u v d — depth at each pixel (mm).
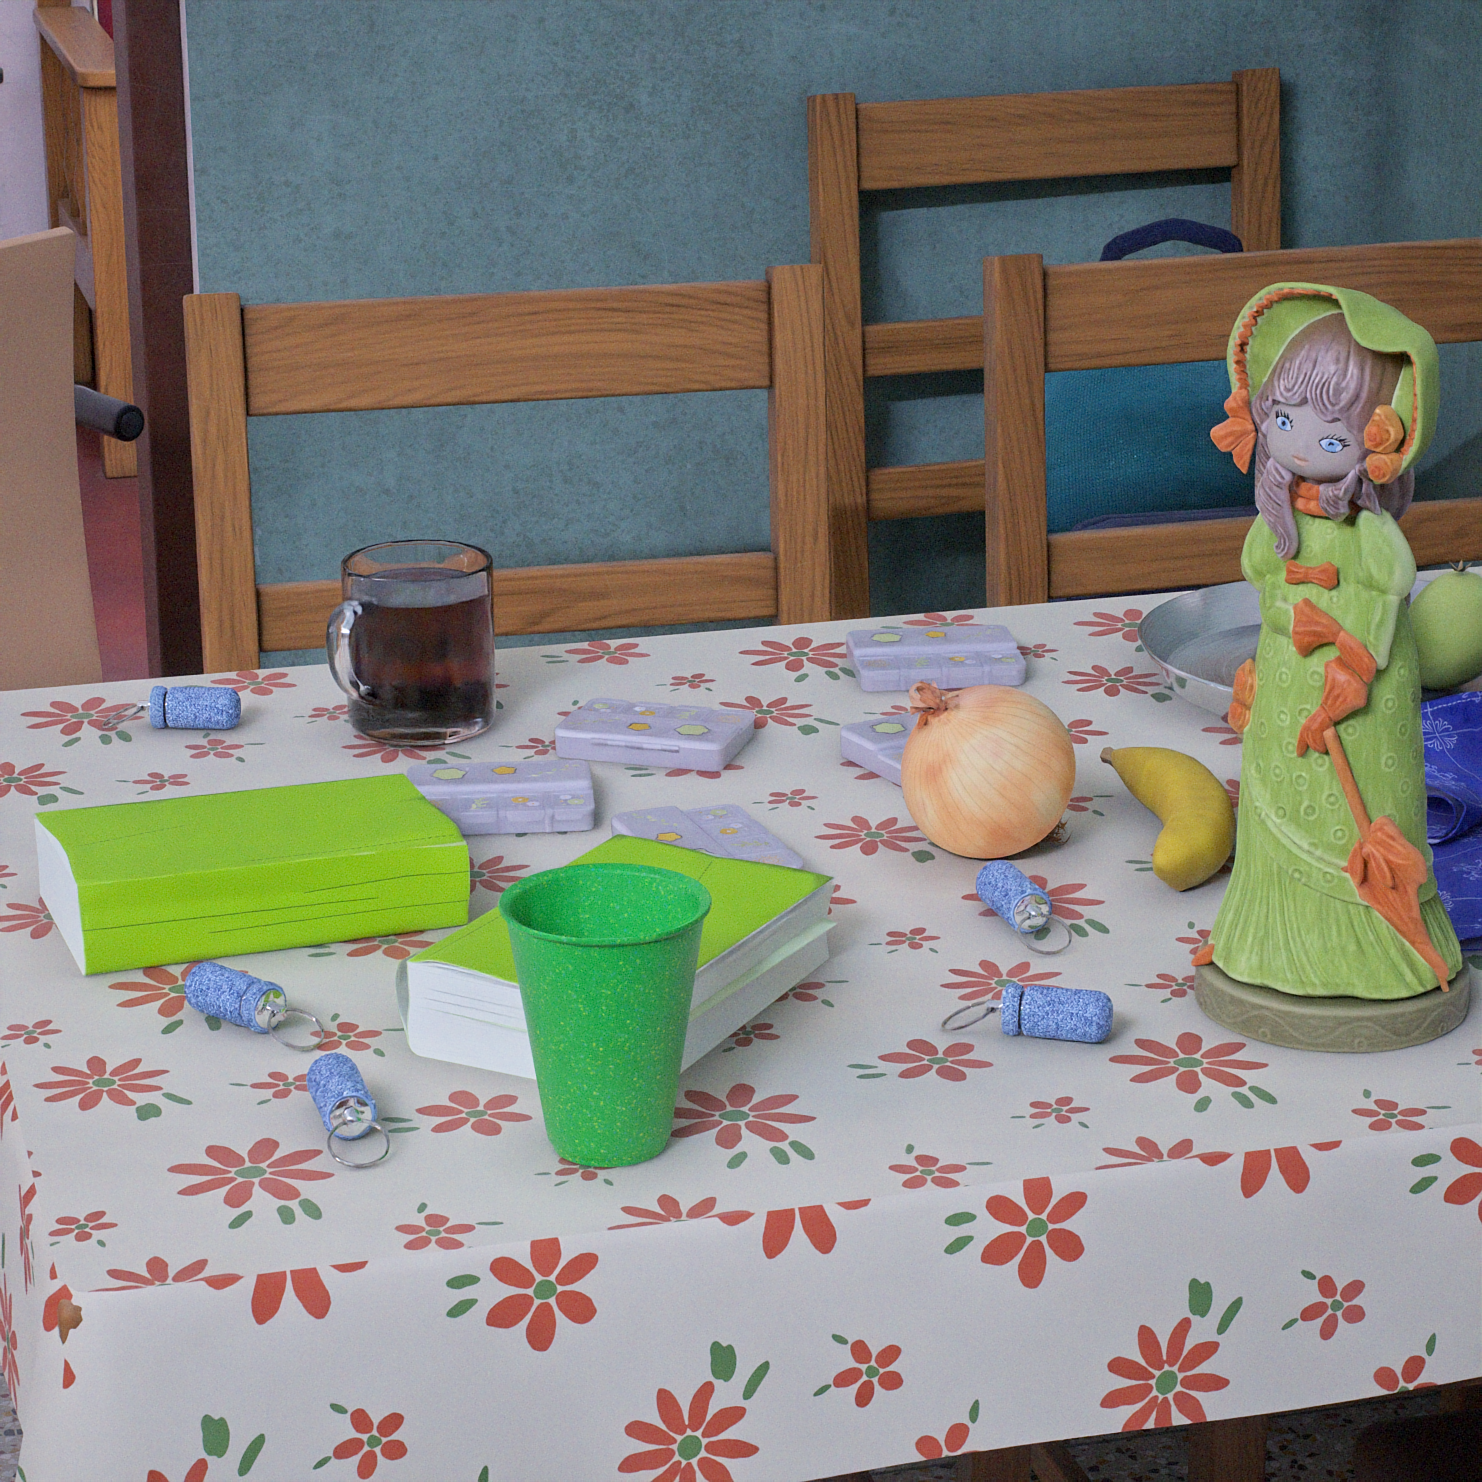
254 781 2026
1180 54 3093
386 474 3024
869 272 3079
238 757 2062
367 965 1789
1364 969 1690
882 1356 1570
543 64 2958
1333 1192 1609
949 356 3042
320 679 2187
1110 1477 2888
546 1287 1524
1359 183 3169
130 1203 1554
